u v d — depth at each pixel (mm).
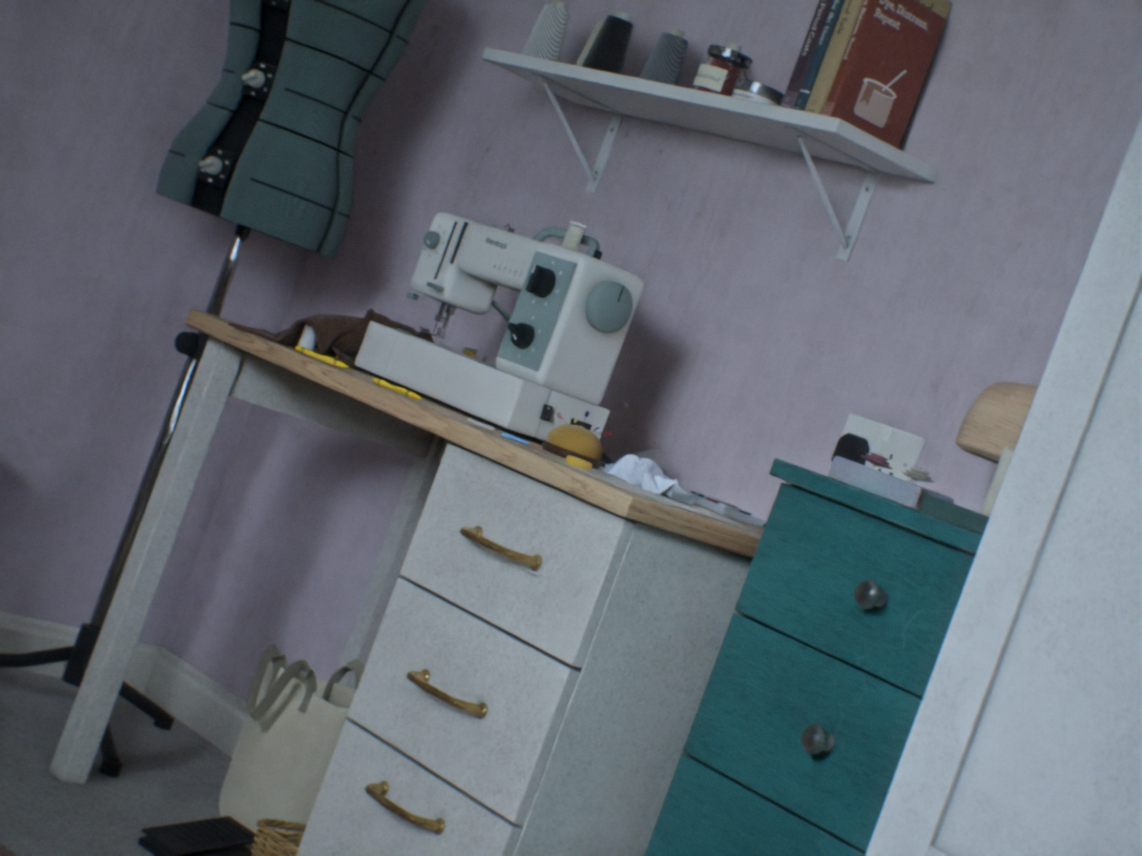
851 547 2650
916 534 2595
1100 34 3090
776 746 2656
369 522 4002
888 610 2586
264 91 3786
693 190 3606
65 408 4129
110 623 3527
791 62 3517
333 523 4079
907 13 3222
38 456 4120
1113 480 2187
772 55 3553
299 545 4137
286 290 4353
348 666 3697
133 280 4151
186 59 4110
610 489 2719
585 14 3923
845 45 3190
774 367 3376
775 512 2752
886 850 2262
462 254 3395
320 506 4121
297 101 3769
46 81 3959
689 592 2812
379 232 4206
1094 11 3108
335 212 3809
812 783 2603
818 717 2621
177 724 4204
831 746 2594
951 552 2542
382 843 2893
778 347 3380
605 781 2801
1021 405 2801
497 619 2842
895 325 3223
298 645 4061
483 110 4068
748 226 3493
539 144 3924
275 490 4237
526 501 2859
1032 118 3139
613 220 3730
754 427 3374
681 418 3493
